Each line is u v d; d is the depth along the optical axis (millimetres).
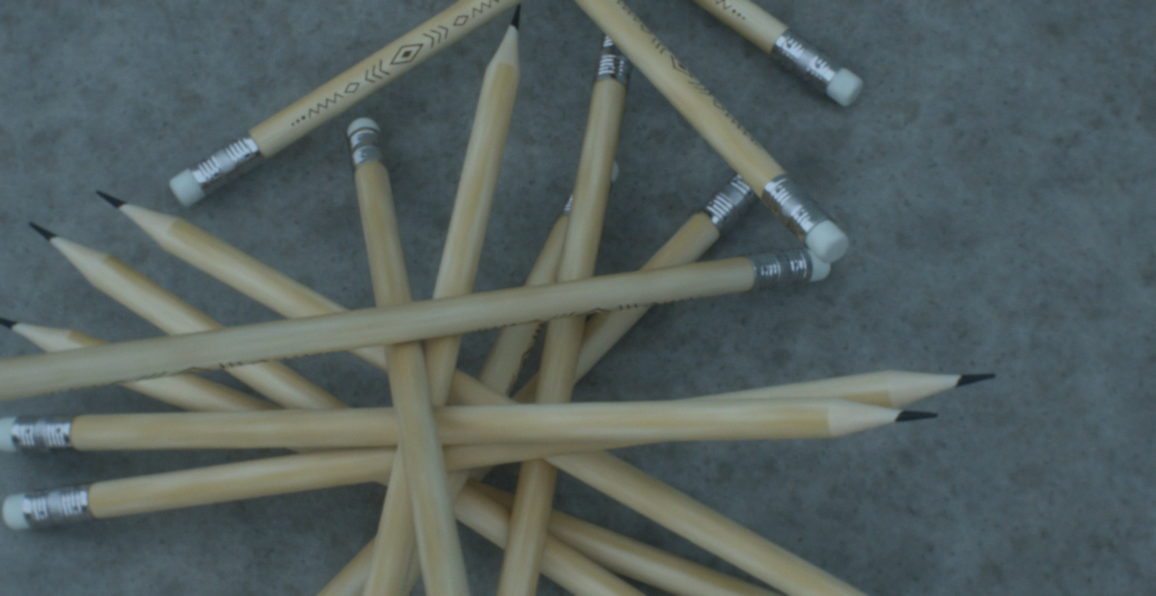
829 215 486
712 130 503
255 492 485
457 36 542
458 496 478
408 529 457
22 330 508
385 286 488
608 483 474
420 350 472
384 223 506
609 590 476
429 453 444
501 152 503
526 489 478
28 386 431
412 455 445
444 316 472
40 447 506
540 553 473
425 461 442
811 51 538
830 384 448
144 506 493
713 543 469
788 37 540
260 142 536
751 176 495
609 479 474
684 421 443
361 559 491
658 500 472
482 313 476
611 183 529
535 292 483
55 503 498
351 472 478
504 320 479
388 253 497
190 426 489
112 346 440
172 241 493
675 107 513
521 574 468
